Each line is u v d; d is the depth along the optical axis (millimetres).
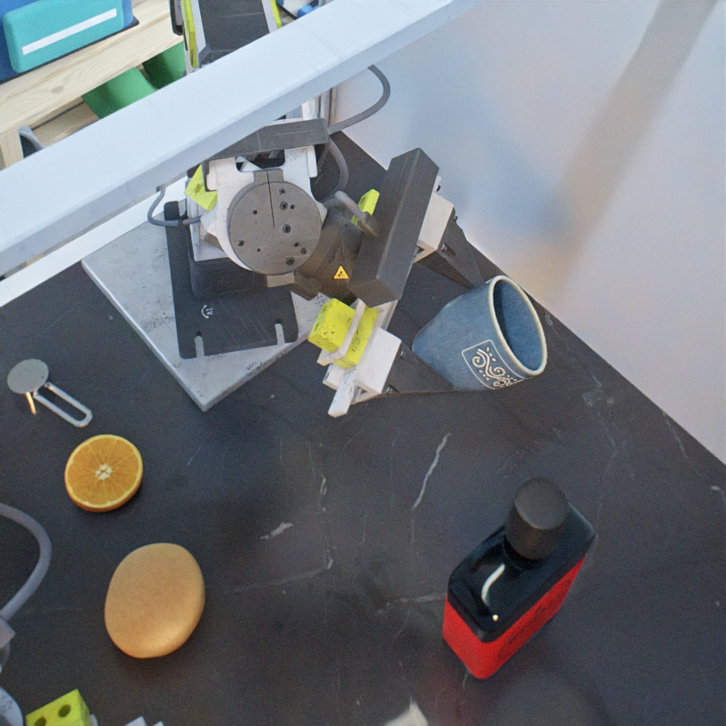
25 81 1977
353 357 804
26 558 1023
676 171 1023
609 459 1140
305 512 1075
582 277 1197
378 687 963
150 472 1094
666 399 1174
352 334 802
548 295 1259
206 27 872
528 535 856
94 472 1057
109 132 467
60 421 1127
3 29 1900
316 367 1195
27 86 1973
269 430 1136
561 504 859
